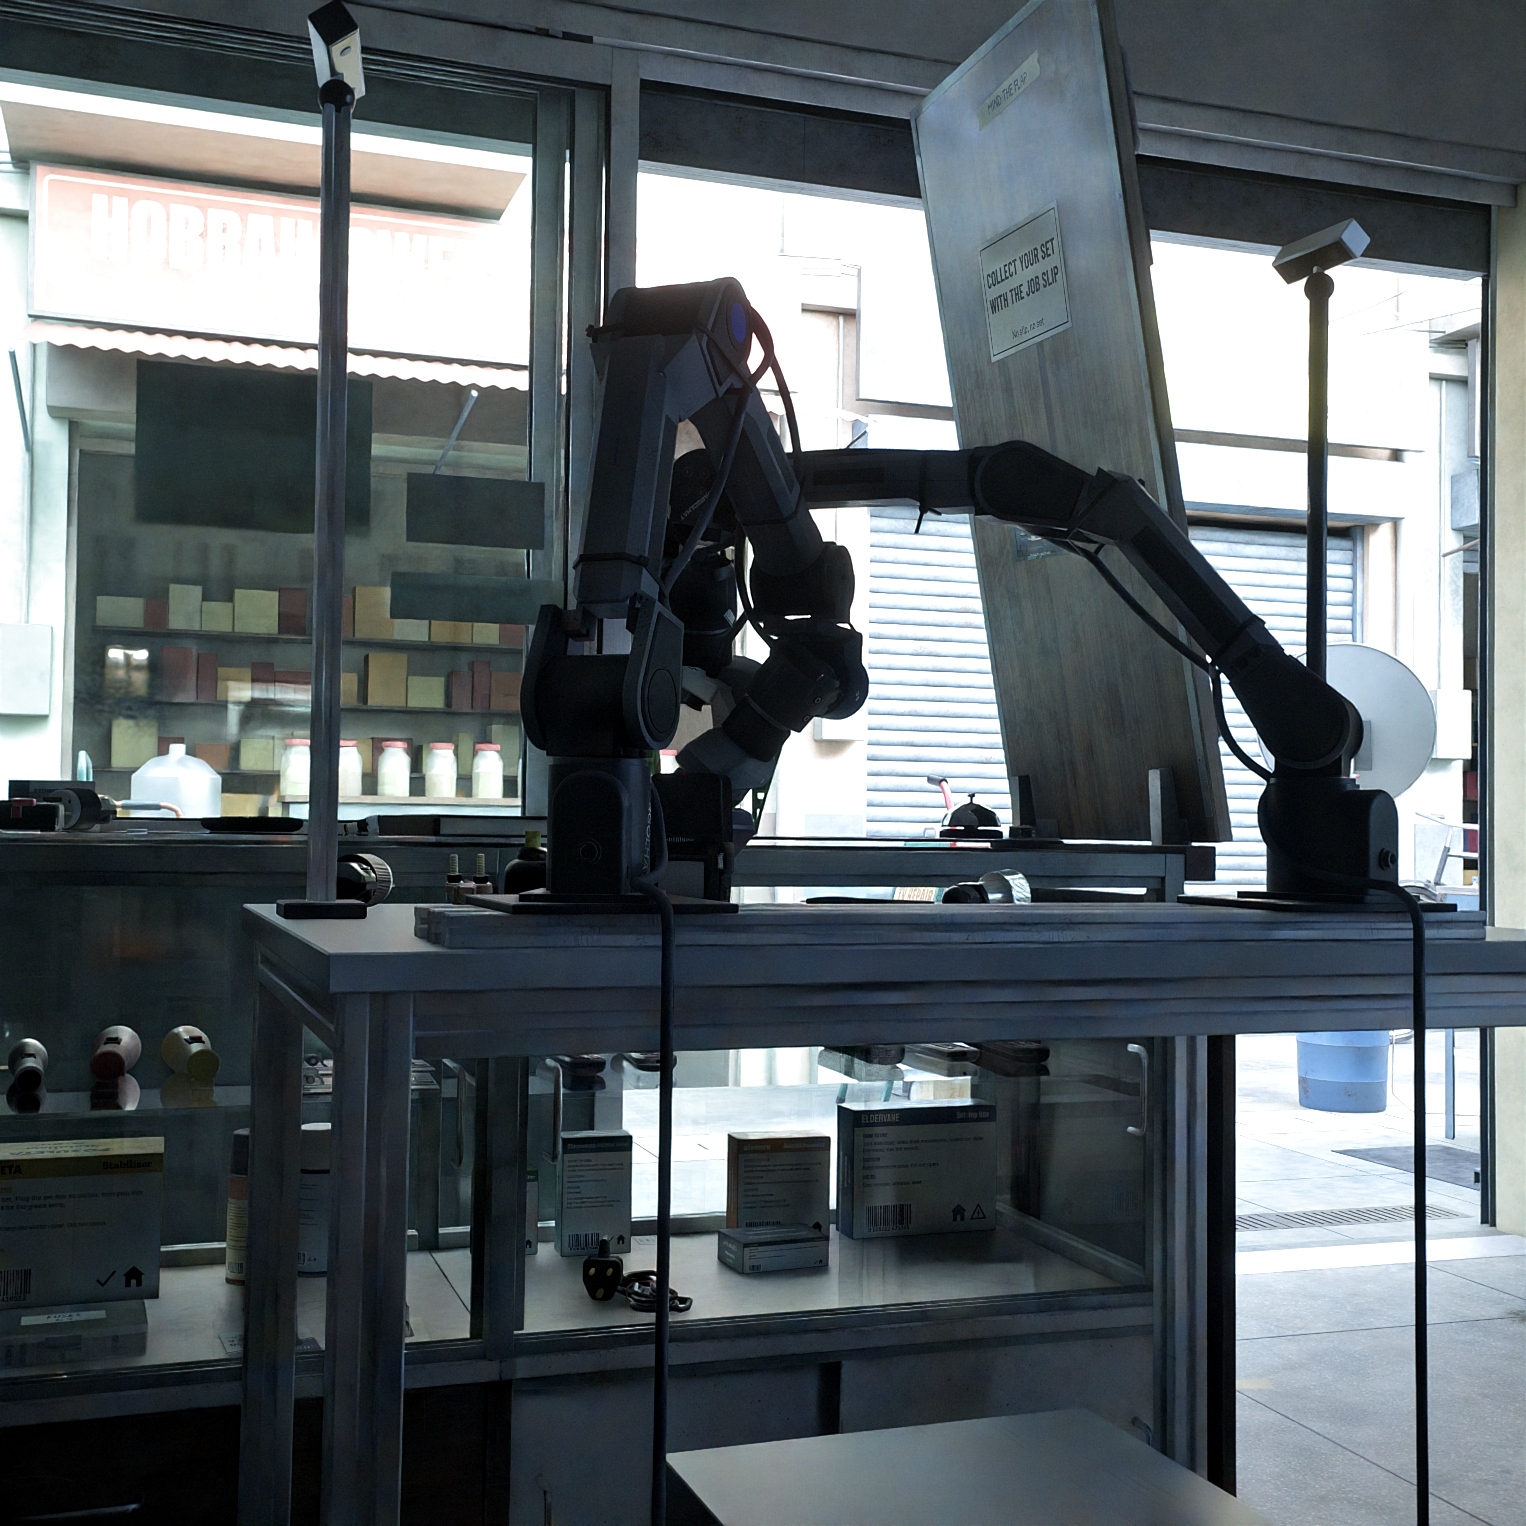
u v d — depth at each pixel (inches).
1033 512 53.66
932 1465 59.30
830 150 153.95
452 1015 40.63
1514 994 51.37
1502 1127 170.52
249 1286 59.37
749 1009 43.41
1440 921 50.26
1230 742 53.15
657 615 43.72
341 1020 39.87
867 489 56.69
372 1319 40.14
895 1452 60.47
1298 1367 125.76
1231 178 166.63
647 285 321.04
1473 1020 50.43
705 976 42.27
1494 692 174.12
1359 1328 135.97
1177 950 46.74
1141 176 163.74
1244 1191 186.72
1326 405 64.69
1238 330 360.65
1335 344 368.00
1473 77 162.63
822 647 57.30
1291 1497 101.31
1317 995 48.69
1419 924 46.89
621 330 48.11
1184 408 356.15
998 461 54.17
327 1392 40.39
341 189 54.20
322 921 51.45
